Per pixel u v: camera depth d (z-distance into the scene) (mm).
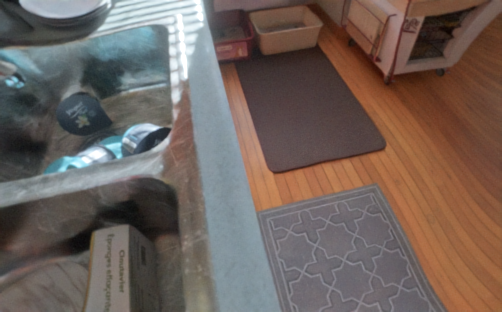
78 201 330
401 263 1010
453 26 1434
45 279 390
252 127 1493
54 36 563
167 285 397
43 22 563
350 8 1682
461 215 1122
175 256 425
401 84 1686
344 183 1252
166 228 435
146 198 360
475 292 943
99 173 324
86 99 549
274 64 1840
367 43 1602
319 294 960
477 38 2040
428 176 1258
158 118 620
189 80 436
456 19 1409
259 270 253
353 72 1772
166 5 623
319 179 1269
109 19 600
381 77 1733
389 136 1421
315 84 1693
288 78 1740
